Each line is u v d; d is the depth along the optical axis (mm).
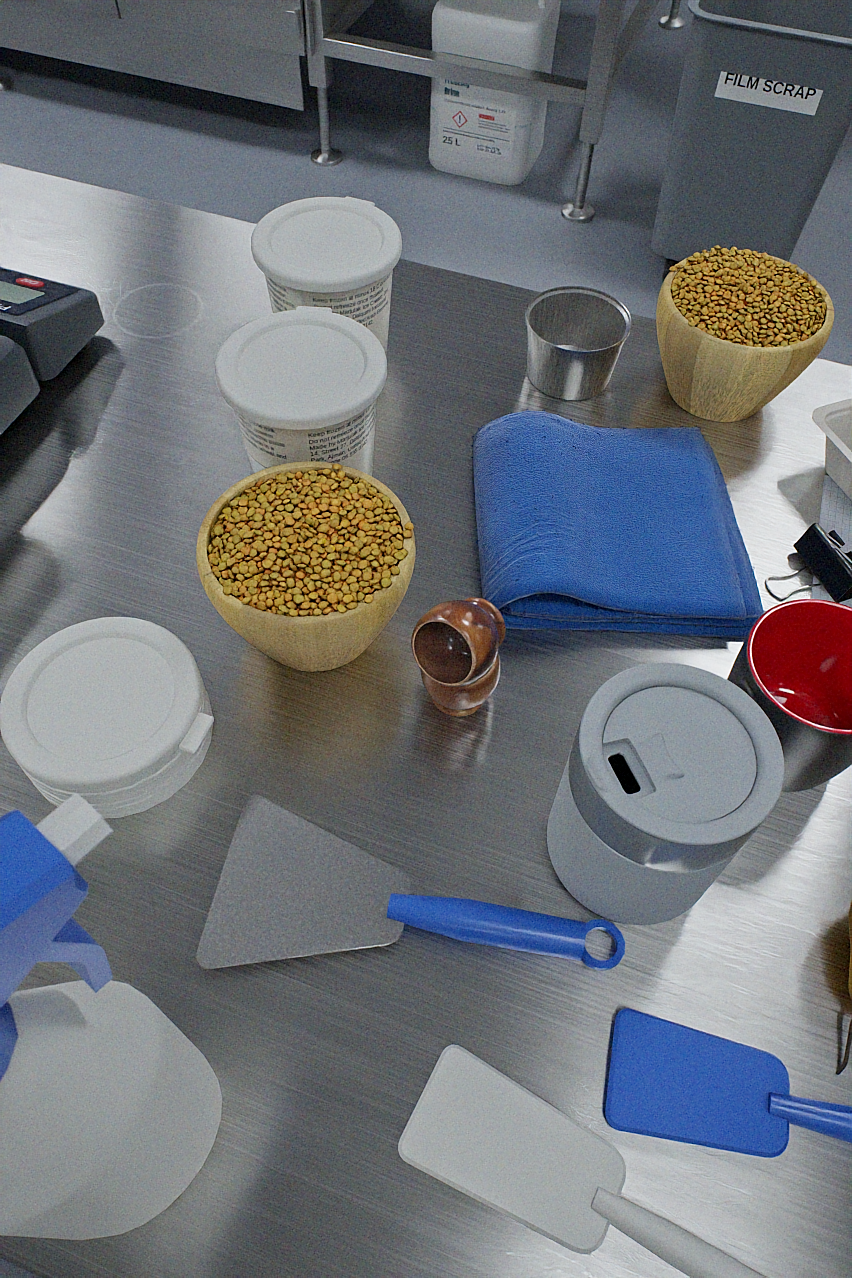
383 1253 388
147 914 468
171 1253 386
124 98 2736
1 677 546
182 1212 395
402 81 2844
